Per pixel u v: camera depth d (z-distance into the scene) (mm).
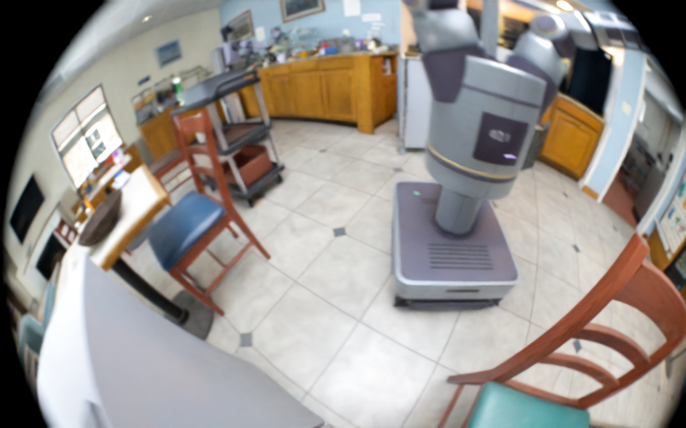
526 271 1055
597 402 221
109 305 188
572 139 1356
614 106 682
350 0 1399
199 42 2057
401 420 694
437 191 1072
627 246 125
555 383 646
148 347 229
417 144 1757
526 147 467
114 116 1507
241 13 1855
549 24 178
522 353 328
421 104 1459
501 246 833
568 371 658
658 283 87
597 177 1319
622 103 564
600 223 1253
